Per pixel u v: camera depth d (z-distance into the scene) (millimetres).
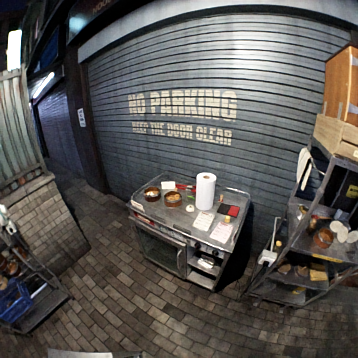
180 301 1178
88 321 882
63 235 1287
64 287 1133
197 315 1047
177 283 1347
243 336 808
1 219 529
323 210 831
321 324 633
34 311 689
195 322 986
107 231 1939
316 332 587
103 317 958
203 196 991
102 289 1221
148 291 1262
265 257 775
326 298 851
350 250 510
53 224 1168
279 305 990
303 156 684
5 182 739
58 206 1201
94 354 356
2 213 557
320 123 548
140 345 773
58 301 893
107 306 1065
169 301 1176
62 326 744
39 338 512
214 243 808
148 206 1097
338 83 327
